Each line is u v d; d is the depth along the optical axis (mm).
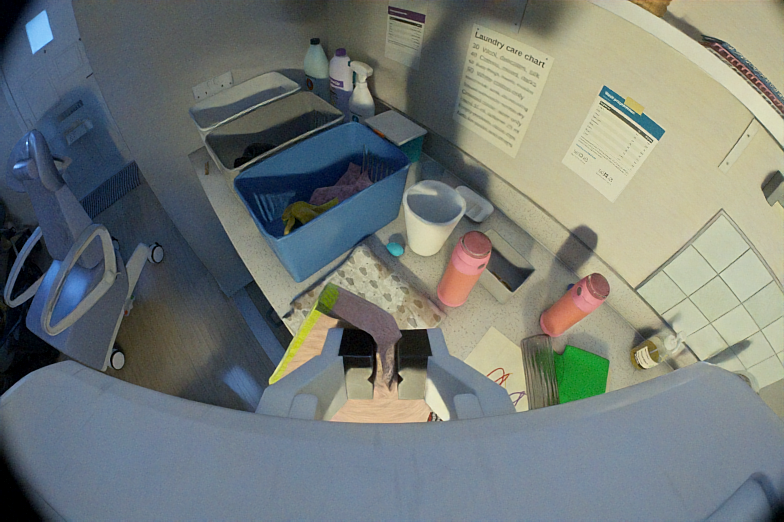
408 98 859
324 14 856
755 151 255
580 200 629
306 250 568
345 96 905
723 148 309
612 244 615
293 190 710
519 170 721
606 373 546
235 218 718
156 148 739
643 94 388
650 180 466
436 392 80
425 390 85
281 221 722
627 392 51
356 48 878
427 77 757
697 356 512
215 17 600
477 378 70
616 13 191
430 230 592
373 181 783
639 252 563
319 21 866
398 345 86
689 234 440
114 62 449
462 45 616
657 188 461
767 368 322
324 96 1000
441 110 796
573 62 457
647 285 572
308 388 67
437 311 616
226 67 754
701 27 228
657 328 584
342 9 799
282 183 670
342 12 808
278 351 1388
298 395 61
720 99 272
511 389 550
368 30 789
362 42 841
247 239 686
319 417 60
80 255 905
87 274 967
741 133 266
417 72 770
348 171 781
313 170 718
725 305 407
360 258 657
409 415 145
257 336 1414
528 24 471
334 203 649
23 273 1038
